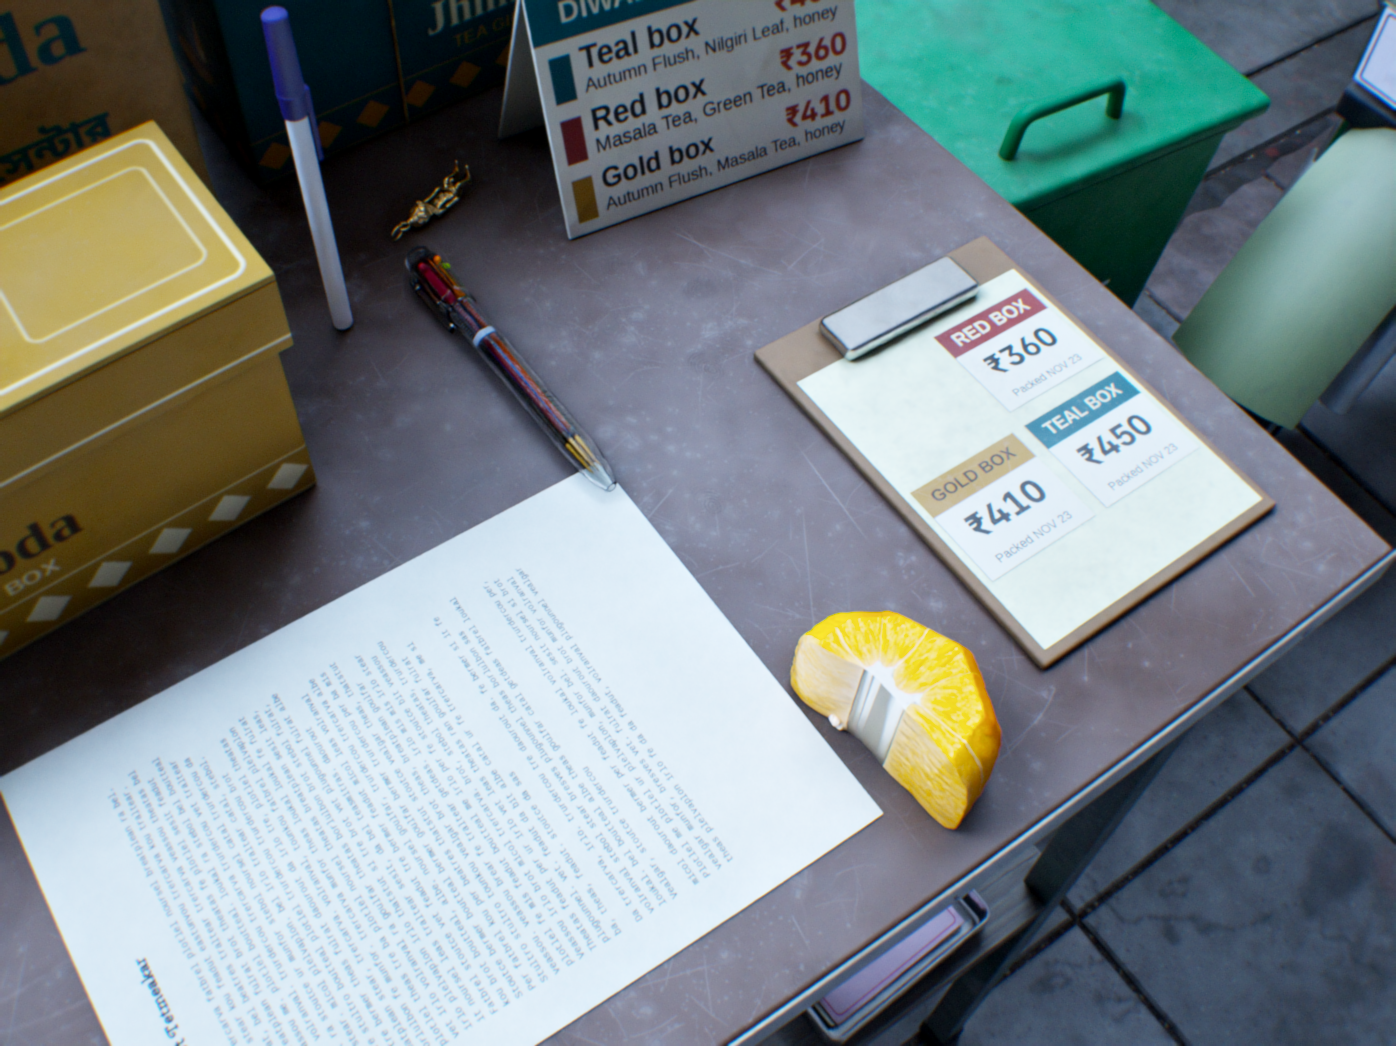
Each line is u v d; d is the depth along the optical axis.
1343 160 1.091
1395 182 1.060
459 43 0.614
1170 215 1.070
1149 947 1.161
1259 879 1.198
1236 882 1.196
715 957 0.414
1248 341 1.069
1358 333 1.058
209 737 0.450
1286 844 1.217
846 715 0.453
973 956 0.805
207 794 0.438
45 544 0.440
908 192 0.612
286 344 0.443
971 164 0.927
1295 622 0.488
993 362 0.549
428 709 0.458
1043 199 0.919
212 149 0.618
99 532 0.453
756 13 0.574
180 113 0.524
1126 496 0.513
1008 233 0.599
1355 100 1.124
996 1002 1.133
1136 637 0.482
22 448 0.400
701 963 0.413
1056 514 0.507
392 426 0.528
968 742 0.414
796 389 0.538
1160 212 1.056
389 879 0.424
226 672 0.464
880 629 0.436
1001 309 0.566
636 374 0.546
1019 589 0.488
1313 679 1.320
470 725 0.455
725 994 0.407
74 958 0.405
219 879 0.422
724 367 0.549
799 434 0.531
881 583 0.493
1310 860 1.209
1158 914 1.178
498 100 0.641
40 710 0.454
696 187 0.603
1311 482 0.524
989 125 0.952
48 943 0.408
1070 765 0.453
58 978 0.402
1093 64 0.998
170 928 0.412
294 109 0.462
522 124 0.621
